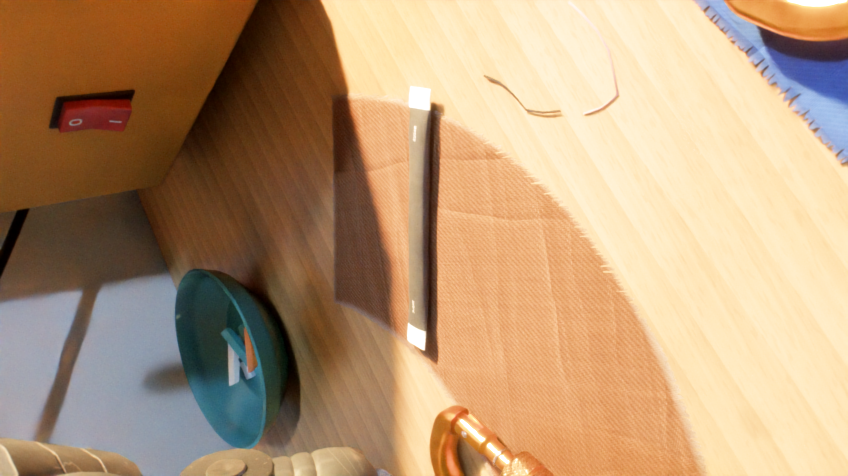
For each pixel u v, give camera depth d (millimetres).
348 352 381
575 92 242
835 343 197
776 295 206
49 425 470
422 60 293
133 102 367
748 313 214
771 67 193
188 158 476
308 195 378
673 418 239
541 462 289
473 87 276
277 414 418
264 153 402
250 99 401
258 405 459
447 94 287
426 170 296
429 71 292
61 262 517
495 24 261
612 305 247
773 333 209
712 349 225
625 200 236
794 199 197
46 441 465
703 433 233
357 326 369
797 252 199
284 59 368
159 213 533
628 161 233
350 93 333
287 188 392
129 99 361
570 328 263
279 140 388
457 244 299
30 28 288
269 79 382
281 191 397
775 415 214
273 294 429
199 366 482
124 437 489
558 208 256
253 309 408
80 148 384
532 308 275
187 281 452
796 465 212
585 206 249
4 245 452
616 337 249
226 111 424
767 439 217
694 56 209
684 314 229
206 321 477
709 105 209
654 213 230
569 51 240
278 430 461
